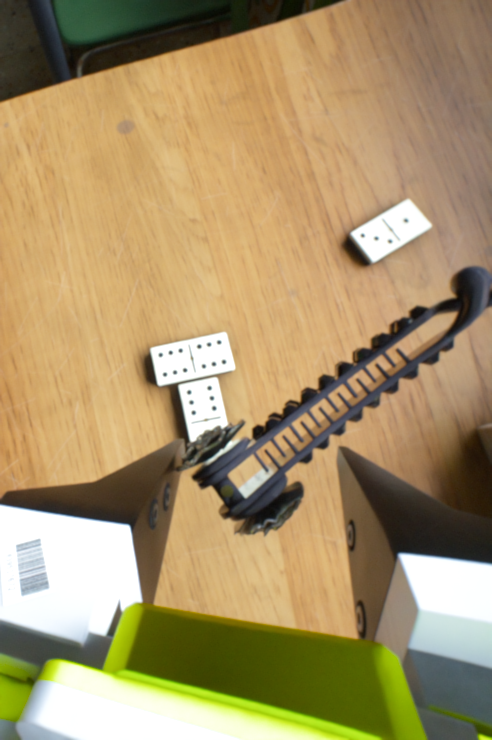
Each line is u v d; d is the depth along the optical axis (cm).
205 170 26.9
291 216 25.5
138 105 28.6
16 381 26.7
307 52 27.2
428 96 25.3
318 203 25.3
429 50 25.8
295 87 26.9
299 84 26.9
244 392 24.3
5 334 27.3
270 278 25.1
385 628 7.0
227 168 26.7
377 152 25.2
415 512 7.9
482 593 5.7
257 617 22.1
